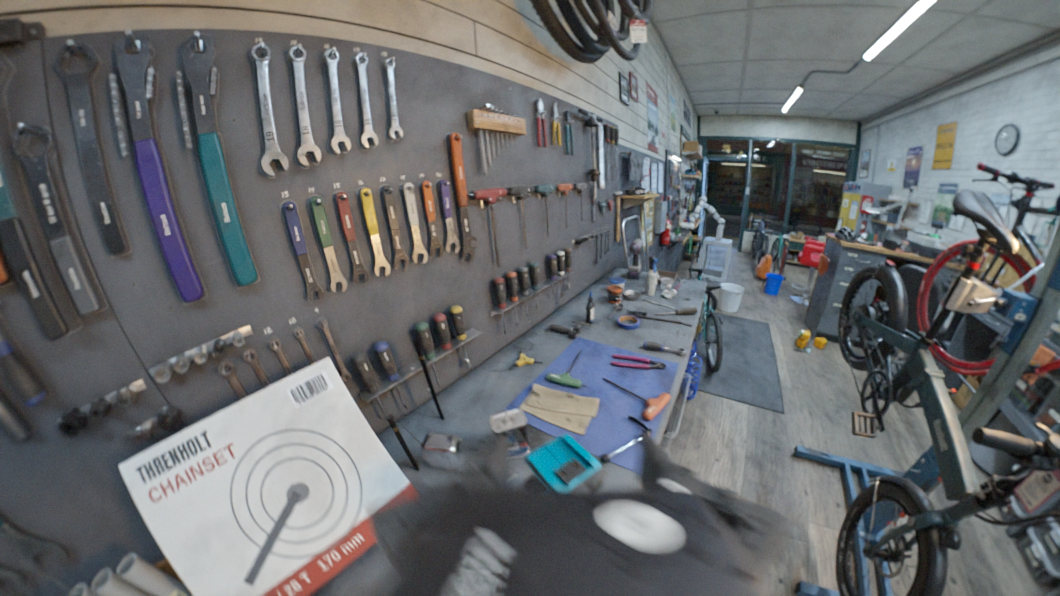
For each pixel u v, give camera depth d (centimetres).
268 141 31.5
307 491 32.0
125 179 16.7
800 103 305.6
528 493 8.9
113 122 13.3
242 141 29.1
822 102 275.6
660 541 5.6
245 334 35.2
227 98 25.0
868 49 121.0
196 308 28.2
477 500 8.3
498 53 68.1
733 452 131.7
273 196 35.5
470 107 64.3
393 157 52.1
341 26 35.4
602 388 75.4
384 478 40.4
